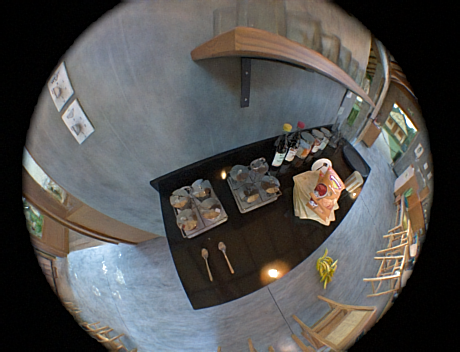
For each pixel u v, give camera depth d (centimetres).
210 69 21.5
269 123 45.5
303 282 80.6
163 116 26.9
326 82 32.2
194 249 36.0
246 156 54.6
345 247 89.6
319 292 67.2
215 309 73.3
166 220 41.8
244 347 36.2
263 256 33.7
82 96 7.8
